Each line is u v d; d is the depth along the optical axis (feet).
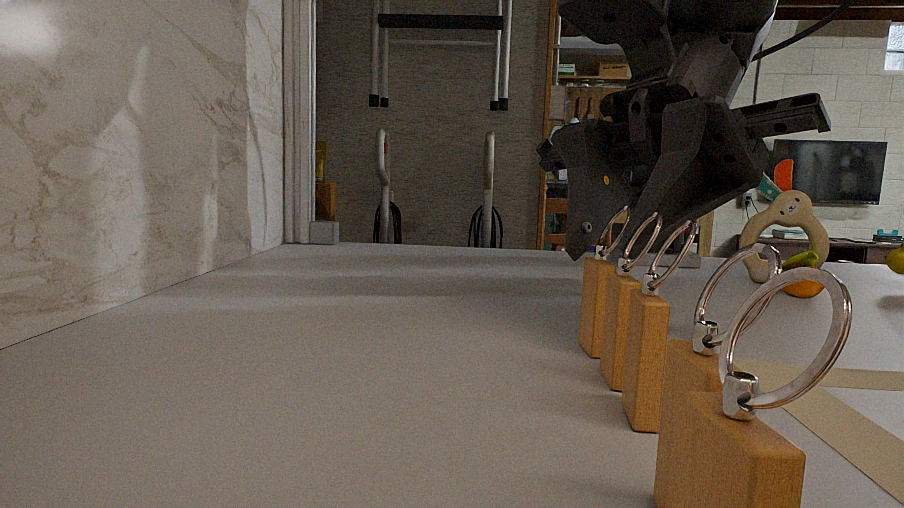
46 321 1.101
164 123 1.469
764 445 0.356
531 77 6.332
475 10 6.287
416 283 1.670
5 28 0.985
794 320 1.396
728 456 0.376
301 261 1.972
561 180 13.354
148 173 1.408
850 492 0.638
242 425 0.740
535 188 6.480
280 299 1.419
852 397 0.915
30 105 1.043
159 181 1.457
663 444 0.577
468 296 1.525
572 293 1.609
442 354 1.045
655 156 1.141
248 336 1.113
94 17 1.200
